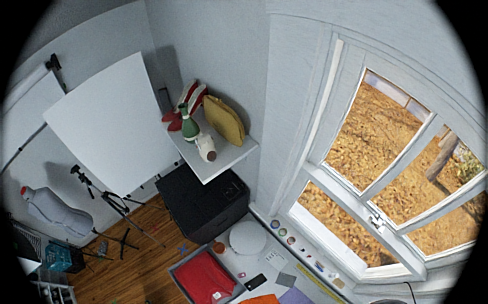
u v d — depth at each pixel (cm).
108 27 60.4
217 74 53.5
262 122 49.4
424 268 21.7
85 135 46.2
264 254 95.1
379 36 11.8
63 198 94.2
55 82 49.1
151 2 58.0
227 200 84.2
